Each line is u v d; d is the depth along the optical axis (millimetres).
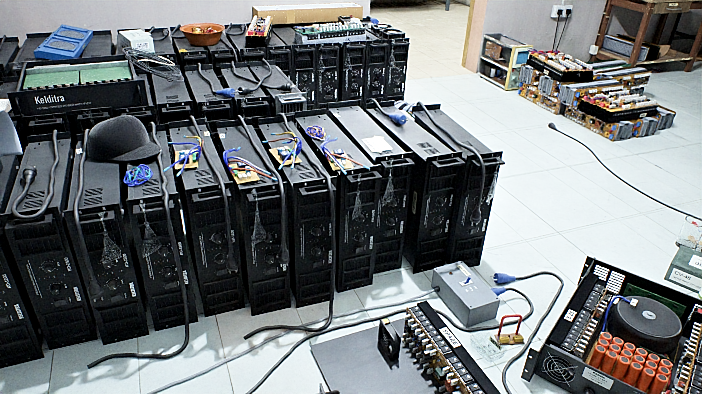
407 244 2020
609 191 2634
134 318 1631
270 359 1624
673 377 1608
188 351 1639
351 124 2029
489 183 1876
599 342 1601
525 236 2260
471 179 1820
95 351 1624
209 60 2917
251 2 3341
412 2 6834
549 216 2408
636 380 1542
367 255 1861
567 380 1545
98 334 1685
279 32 3241
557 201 2528
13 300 1463
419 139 1932
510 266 2074
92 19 3057
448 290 1831
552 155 2974
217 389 1520
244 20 3380
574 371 1507
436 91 3844
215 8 3279
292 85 2312
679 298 1763
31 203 1460
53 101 1954
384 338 1632
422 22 5825
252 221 1599
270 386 1537
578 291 1763
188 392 1507
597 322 1702
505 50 3881
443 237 1975
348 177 1645
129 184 1552
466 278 1859
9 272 1419
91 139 1677
